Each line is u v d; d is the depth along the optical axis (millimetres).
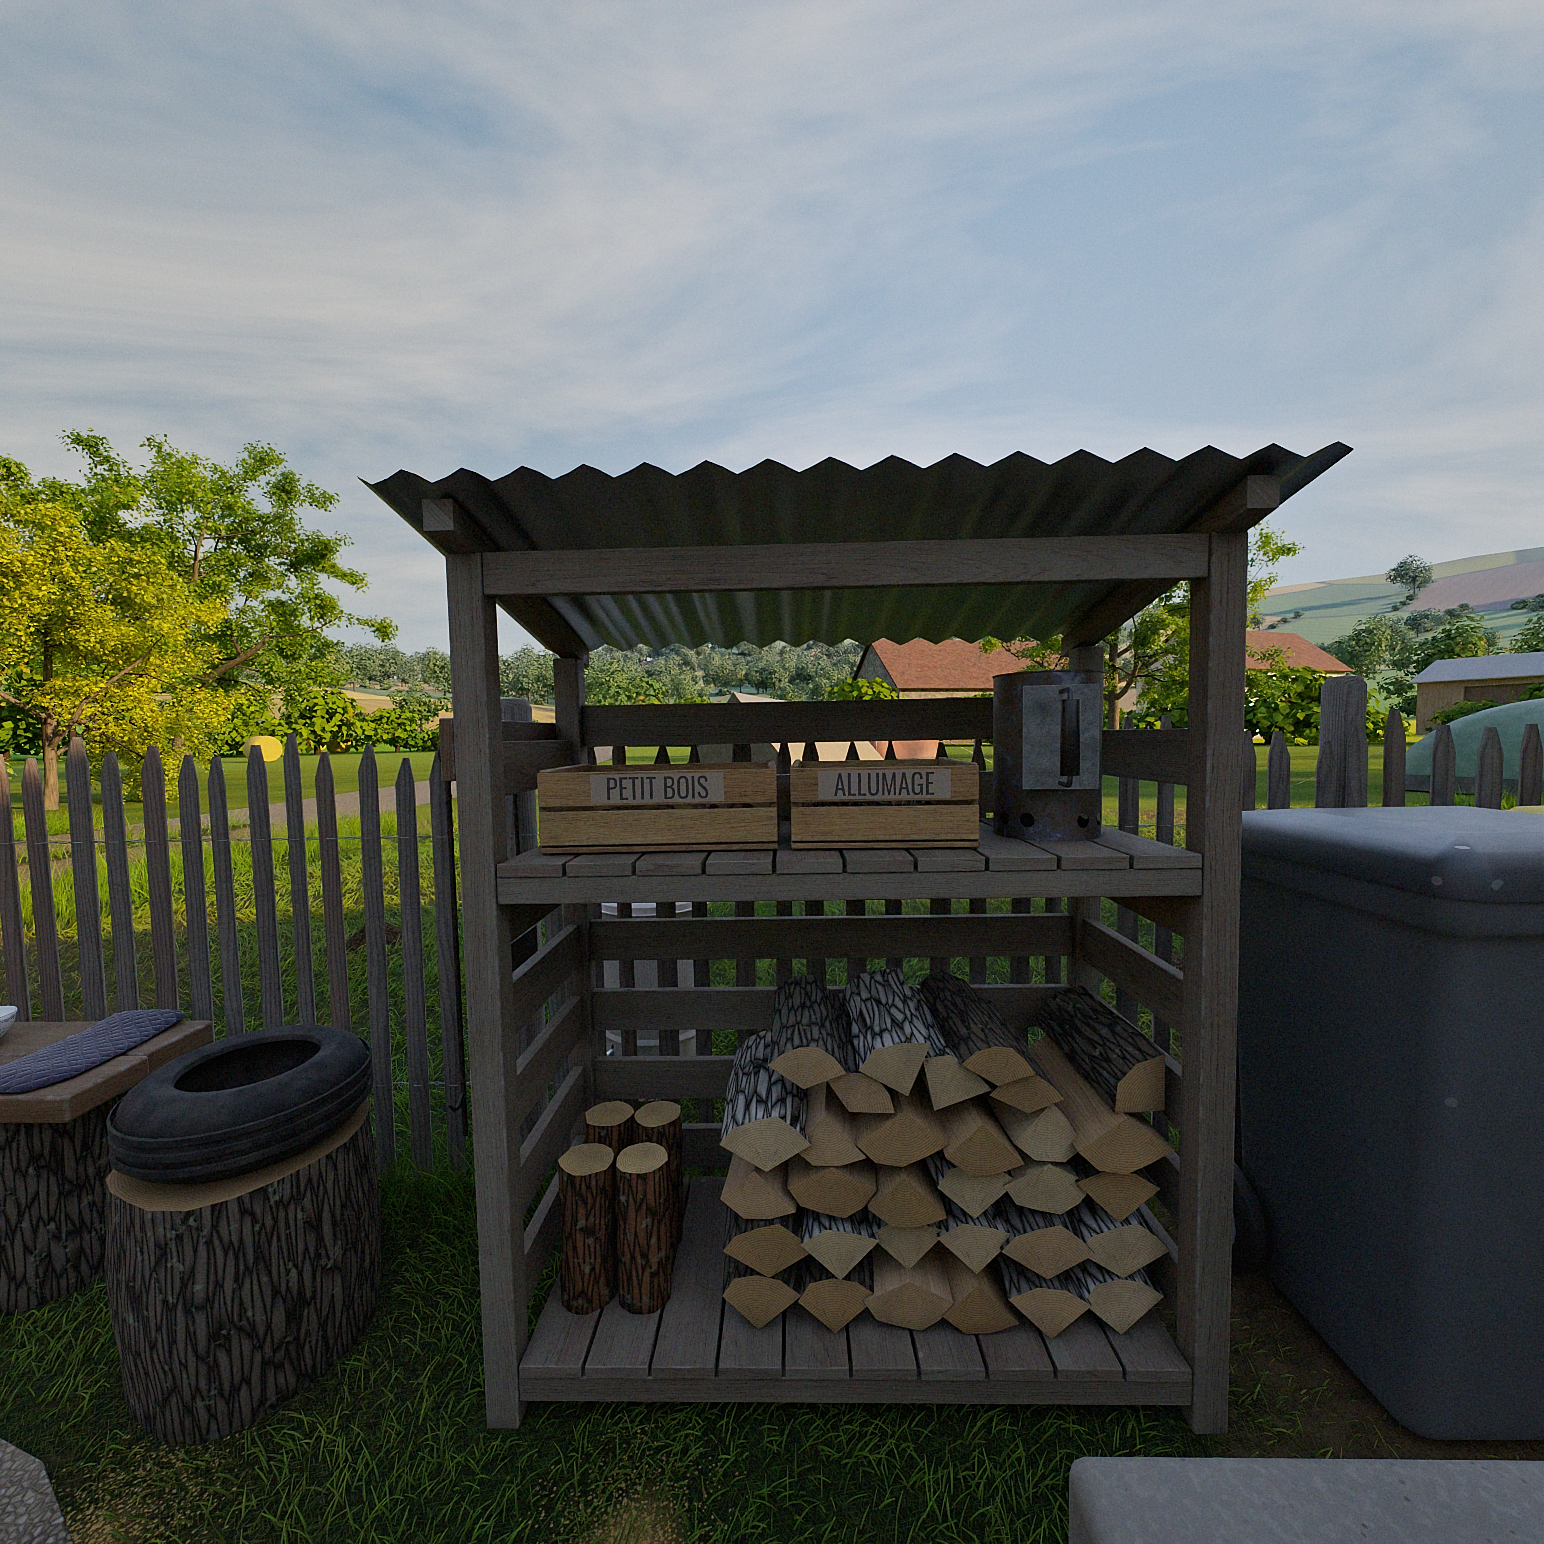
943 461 814
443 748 937
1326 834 1019
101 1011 1547
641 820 1001
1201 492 872
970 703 1340
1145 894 930
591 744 1364
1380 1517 148
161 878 1524
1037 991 1372
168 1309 966
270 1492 920
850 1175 1029
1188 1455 945
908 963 2951
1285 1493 153
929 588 1156
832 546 912
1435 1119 882
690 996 1391
